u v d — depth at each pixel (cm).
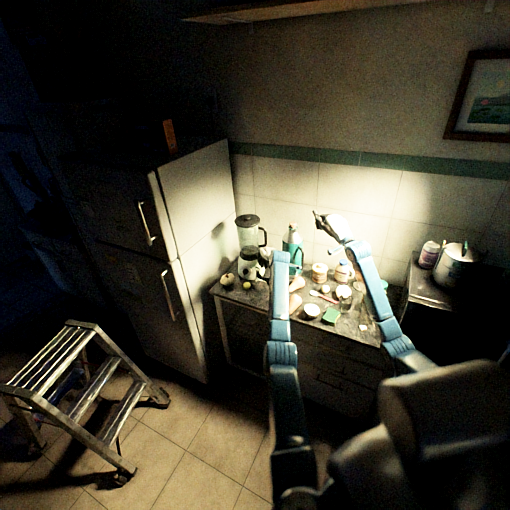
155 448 170.9
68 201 195.6
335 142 136.1
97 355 228.5
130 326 252.6
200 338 178.8
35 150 256.4
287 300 110.4
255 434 174.9
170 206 128.0
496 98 101.4
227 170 163.9
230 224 180.4
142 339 207.0
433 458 39.1
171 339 184.1
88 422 185.3
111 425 155.9
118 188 124.7
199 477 157.9
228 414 185.6
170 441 173.8
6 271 331.5
